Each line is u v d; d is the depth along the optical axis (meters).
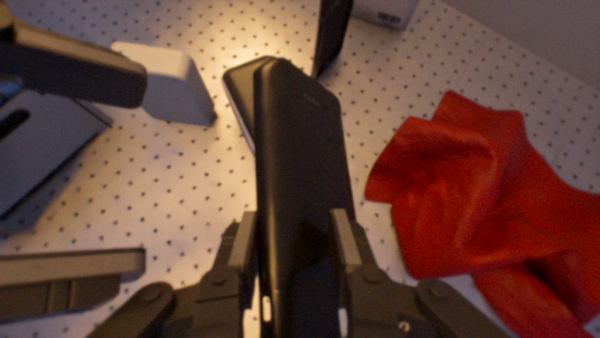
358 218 0.391
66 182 0.397
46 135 0.354
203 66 0.455
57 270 0.069
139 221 0.384
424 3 0.500
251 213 0.123
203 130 0.428
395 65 0.462
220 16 0.484
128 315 0.077
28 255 0.067
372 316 0.076
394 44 0.474
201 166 0.408
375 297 0.081
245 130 0.326
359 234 0.116
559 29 0.597
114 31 0.471
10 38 0.090
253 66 0.341
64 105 0.348
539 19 0.605
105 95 0.112
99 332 0.072
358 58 0.465
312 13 0.489
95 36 0.467
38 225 0.380
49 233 0.377
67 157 0.400
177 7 0.487
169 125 0.425
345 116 0.435
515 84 0.457
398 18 0.457
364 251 0.106
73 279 0.072
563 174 0.415
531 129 0.434
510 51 0.475
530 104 0.447
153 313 0.077
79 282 0.073
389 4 0.440
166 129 0.423
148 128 0.423
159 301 0.081
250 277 0.101
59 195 0.392
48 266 0.068
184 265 0.369
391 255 0.378
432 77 0.457
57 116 0.350
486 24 0.678
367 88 0.449
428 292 0.083
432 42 0.477
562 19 0.581
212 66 0.455
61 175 0.400
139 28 0.474
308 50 0.468
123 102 0.117
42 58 0.093
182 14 0.483
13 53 0.091
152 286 0.084
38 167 0.374
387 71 0.459
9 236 0.375
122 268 0.076
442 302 0.079
